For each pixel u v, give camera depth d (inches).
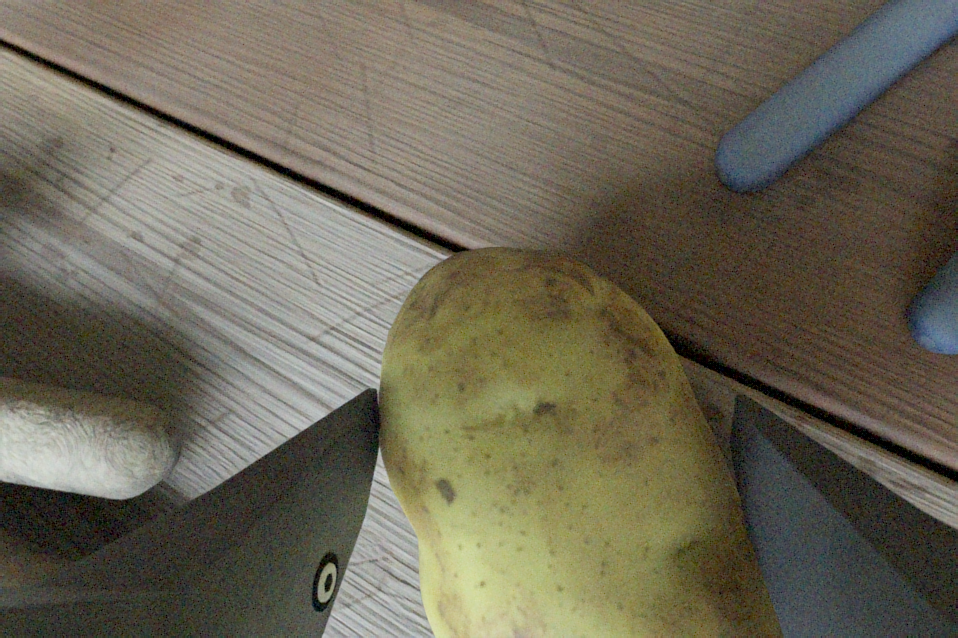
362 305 6.82
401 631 5.85
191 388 6.92
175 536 3.24
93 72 8.48
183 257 7.40
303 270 7.07
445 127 7.25
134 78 8.30
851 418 5.71
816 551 3.59
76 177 8.02
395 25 7.77
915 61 6.16
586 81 7.08
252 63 8.01
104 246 7.65
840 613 3.39
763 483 4.17
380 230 7.03
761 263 6.18
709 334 6.09
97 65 8.48
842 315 5.91
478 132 7.15
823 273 6.05
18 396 6.18
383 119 7.43
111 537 6.61
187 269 7.35
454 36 7.57
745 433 4.50
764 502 4.18
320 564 4.06
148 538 3.23
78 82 8.50
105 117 8.20
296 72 7.85
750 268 6.19
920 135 6.25
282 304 7.00
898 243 6.00
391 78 7.57
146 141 7.97
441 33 7.62
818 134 6.05
